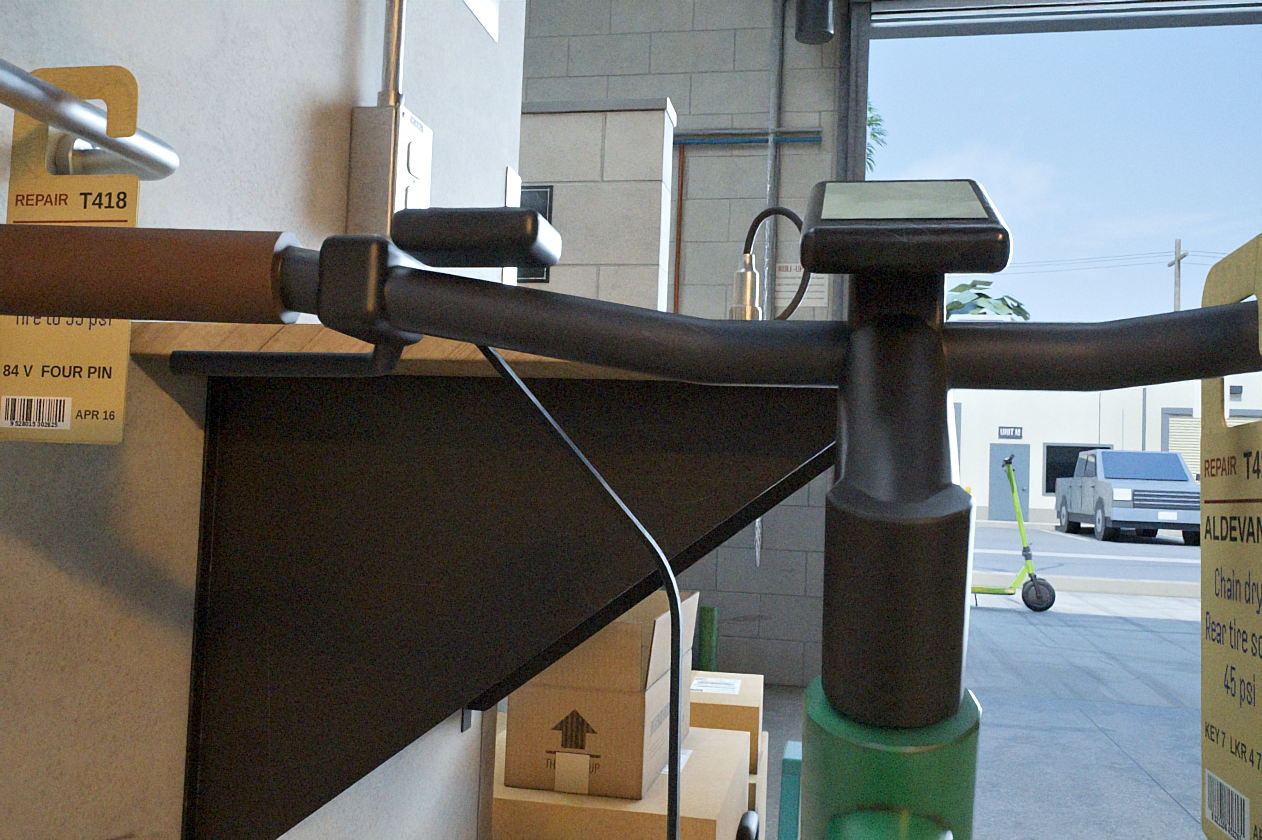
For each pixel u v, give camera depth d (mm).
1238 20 4784
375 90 973
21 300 359
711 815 1421
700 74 5106
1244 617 310
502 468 699
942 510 266
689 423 677
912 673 273
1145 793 3336
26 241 356
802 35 4748
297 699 717
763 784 2200
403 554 709
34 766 583
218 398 739
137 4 648
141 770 673
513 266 362
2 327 517
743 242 5022
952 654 276
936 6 4760
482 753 1312
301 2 839
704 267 5051
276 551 726
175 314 360
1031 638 6771
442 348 607
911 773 275
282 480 728
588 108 2612
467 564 700
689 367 347
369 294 348
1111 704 4734
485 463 701
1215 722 332
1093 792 3325
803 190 4982
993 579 10240
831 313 4926
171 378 691
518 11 1377
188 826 718
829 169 4964
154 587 680
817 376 341
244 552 730
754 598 4920
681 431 678
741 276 686
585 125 2617
